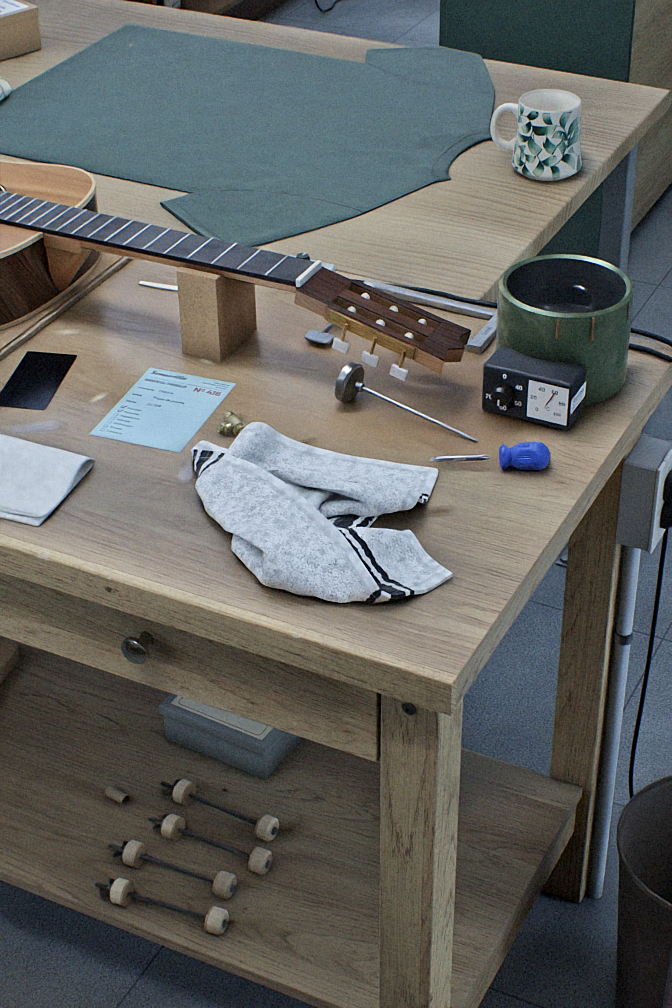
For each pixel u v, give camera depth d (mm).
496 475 1780
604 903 2428
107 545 1688
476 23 3799
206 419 1873
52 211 2042
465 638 1566
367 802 2287
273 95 2617
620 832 2110
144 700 2458
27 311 2031
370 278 2137
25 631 1821
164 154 2442
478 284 2121
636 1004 2164
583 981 2316
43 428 1864
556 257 1923
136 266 2171
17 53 2775
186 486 1770
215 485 1722
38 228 2009
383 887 1772
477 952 2077
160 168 2403
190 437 1844
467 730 2725
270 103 2591
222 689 1726
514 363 1841
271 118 2544
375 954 2077
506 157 2431
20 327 2022
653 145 4029
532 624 2939
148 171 2395
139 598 1644
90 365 1972
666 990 1958
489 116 2544
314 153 2438
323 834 2240
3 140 2491
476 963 2063
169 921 2123
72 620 1777
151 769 2343
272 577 1608
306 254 2106
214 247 1958
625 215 2690
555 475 1778
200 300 1939
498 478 1775
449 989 1896
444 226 2253
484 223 2259
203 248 1956
